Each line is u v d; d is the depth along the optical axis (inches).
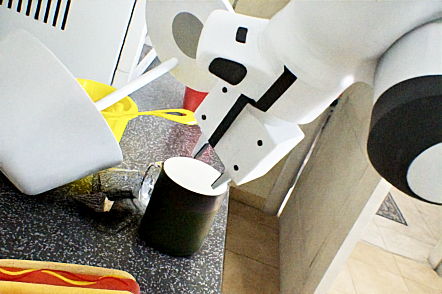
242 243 92.67
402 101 12.64
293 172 102.22
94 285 18.56
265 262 90.06
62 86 19.99
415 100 12.34
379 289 96.79
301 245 81.99
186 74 31.67
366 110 76.03
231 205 103.75
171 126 37.27
